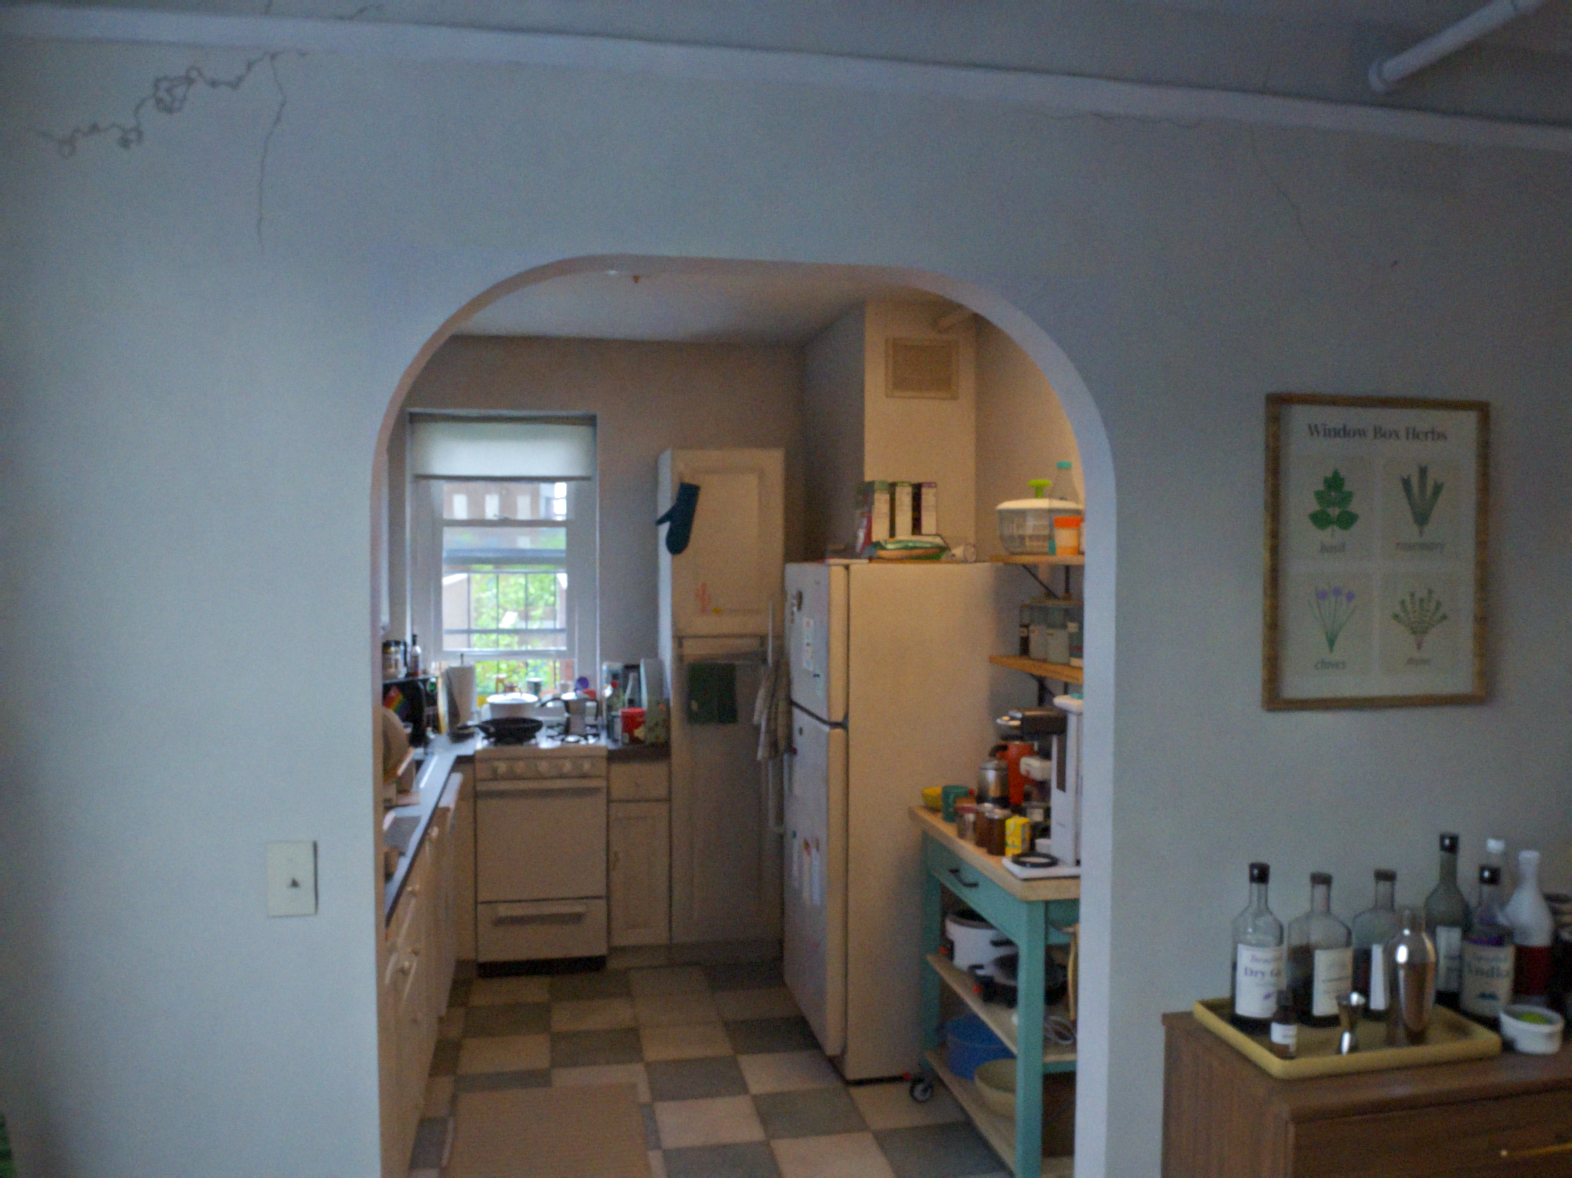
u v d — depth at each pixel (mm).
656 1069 3977
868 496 4116
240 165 1779
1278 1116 1760
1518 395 2206
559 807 4791
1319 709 2145
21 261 1725
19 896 1750
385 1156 1925
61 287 1737
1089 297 2039
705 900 4946
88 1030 1773
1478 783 2214
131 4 1742
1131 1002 2093
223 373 1783
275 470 1802
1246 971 1974
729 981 4806
